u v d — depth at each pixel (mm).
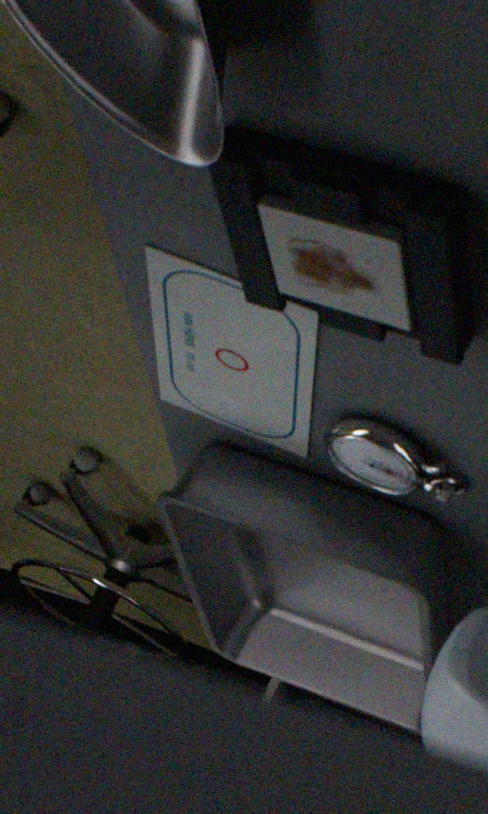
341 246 643
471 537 883
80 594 4047
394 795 59
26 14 564
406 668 1080
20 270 2820
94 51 585
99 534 3525
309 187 618
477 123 569
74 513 3821
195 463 904
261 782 56
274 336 772
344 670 1086
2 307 2985
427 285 646
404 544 870
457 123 574
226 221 666
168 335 818
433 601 911
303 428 848
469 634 353
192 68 596
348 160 618
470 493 836
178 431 922
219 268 740
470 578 932
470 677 350
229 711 60
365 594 1014
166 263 752
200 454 908
